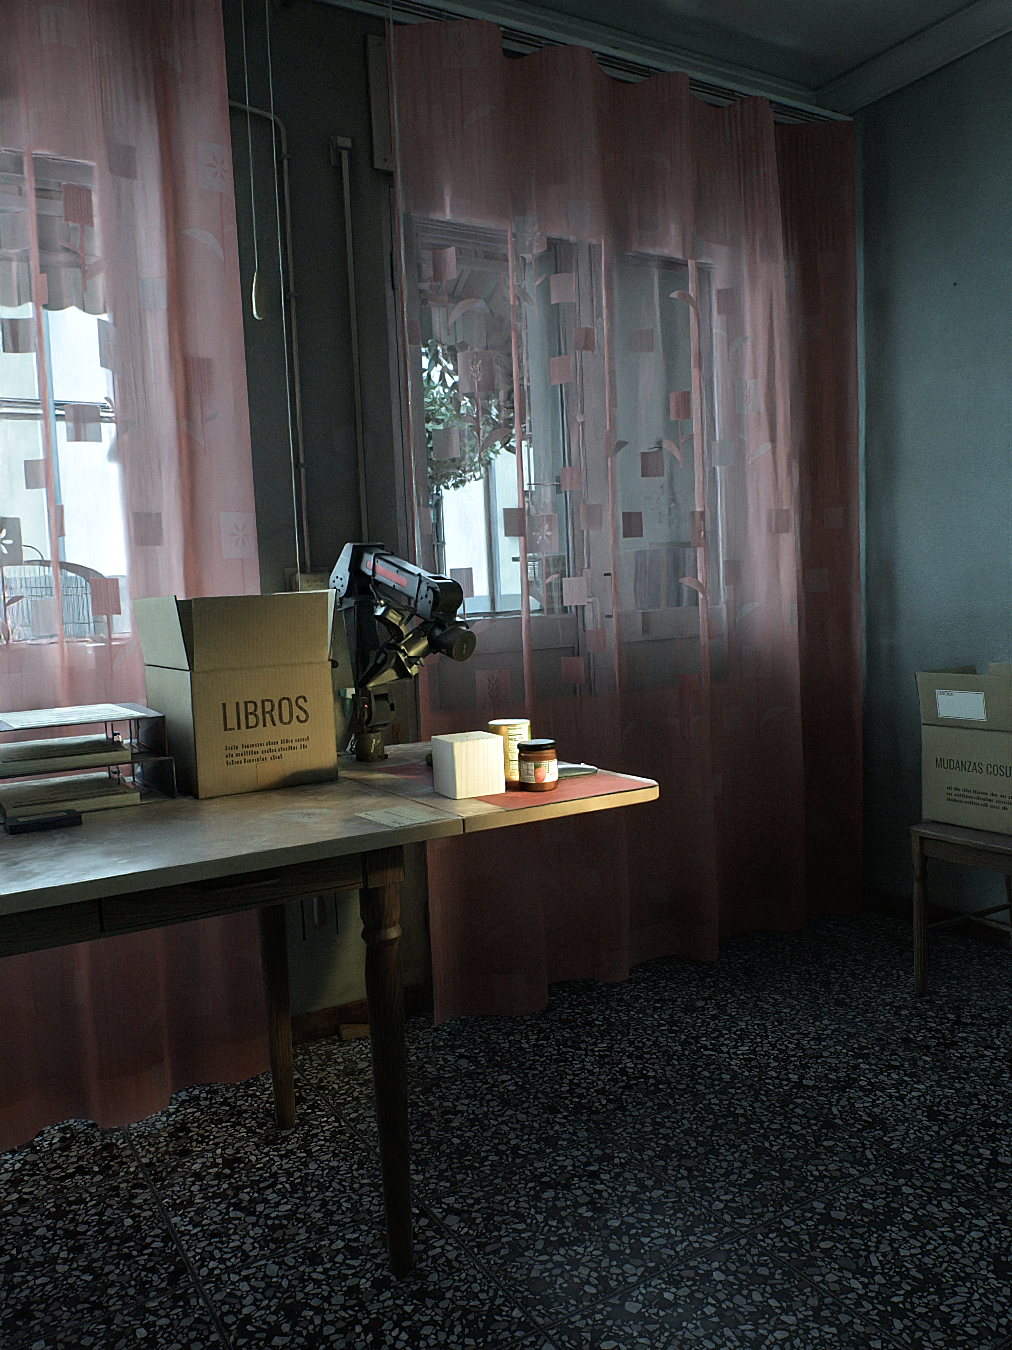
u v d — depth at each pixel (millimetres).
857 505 3185
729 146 2933
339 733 2574
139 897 1400
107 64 2116
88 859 1388
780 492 3001
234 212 2215
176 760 1894
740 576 3030
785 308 2998
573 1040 2498
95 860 1381
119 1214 1849
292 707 1868
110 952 2105
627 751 2869
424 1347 1485
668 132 2748
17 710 2075
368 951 1608
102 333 2061
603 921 2741
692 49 2924
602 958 2751
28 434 2073
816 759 3249
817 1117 2079
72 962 2142
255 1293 1619
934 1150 1934
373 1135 2093
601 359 2953
